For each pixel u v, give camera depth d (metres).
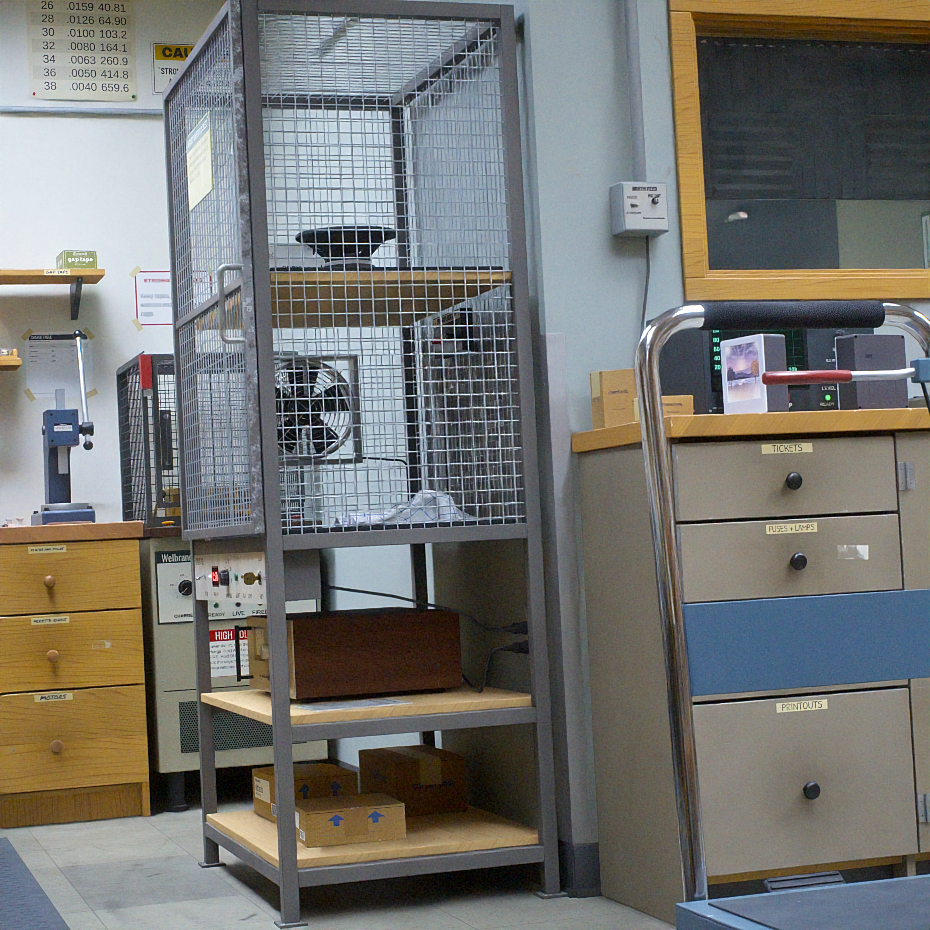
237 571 3.983
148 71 6.122
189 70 4.201
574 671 3.834
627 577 3.639
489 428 4.105
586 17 3.920
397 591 4.924
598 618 3.782
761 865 3.430
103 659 5.292
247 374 3.702
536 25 3.886
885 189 6.864
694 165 3.961
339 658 3.999
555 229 3.875
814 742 3.475
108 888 4.191
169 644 5.389
